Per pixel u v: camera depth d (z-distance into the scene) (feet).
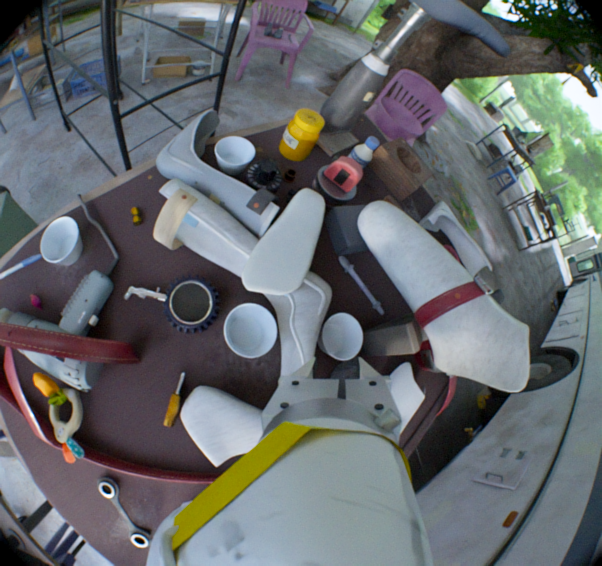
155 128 4.191
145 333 1.099
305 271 1.192
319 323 1.238
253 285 1.067
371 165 2.052
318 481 0.186
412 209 2.170
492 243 8.745
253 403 1.234
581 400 2.675
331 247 1.672
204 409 0.951
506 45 0.598
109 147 3.666
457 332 0.935
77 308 0.850
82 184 3.311
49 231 0.841
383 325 1.534
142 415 0.985
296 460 0.226
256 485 0.204
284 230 1.221
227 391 1.198
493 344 0.830
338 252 1.630
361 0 9.148
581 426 2.127
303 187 1.712
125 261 1.128
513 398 4.491
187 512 0.207
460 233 2.306
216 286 1.312
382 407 0.461
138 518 0.774
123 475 0.835
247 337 1.302
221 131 4.832
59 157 3.095
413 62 4.963
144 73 4.008
